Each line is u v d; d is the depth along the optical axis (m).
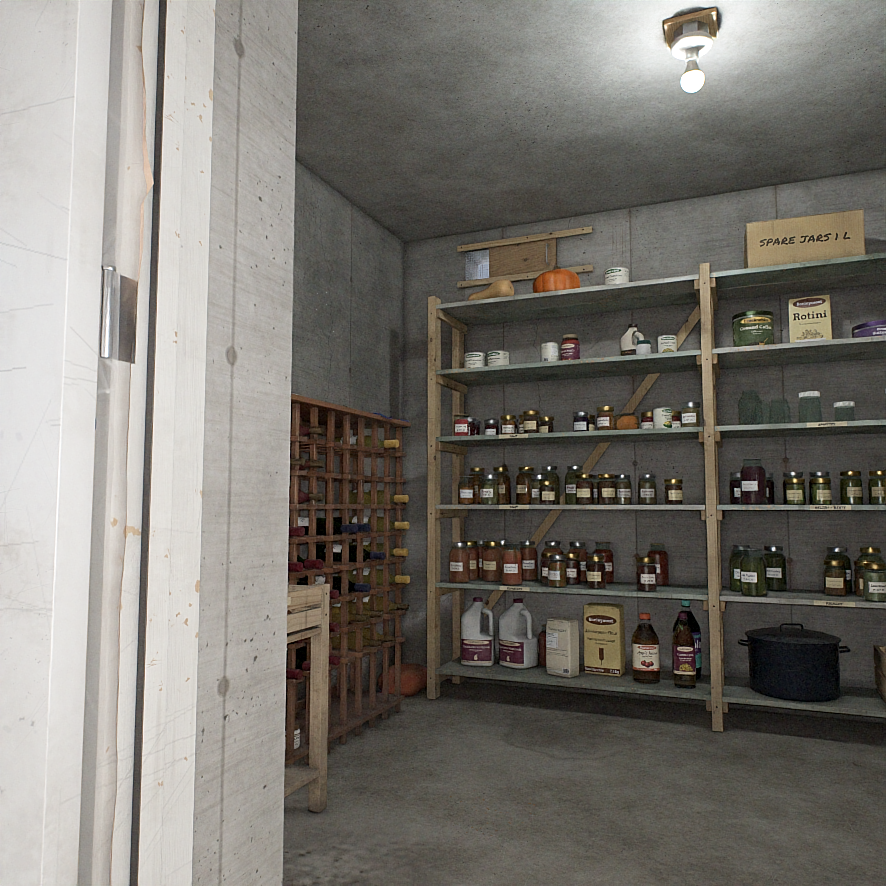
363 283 3.356
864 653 2.842
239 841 0.905
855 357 2.865
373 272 3.451
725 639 3.039
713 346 3.074
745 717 2.873
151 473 0.771
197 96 0.872
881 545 2.847
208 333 0.881
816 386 2.977
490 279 3.544
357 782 2.195
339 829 1.876
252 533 0.947
